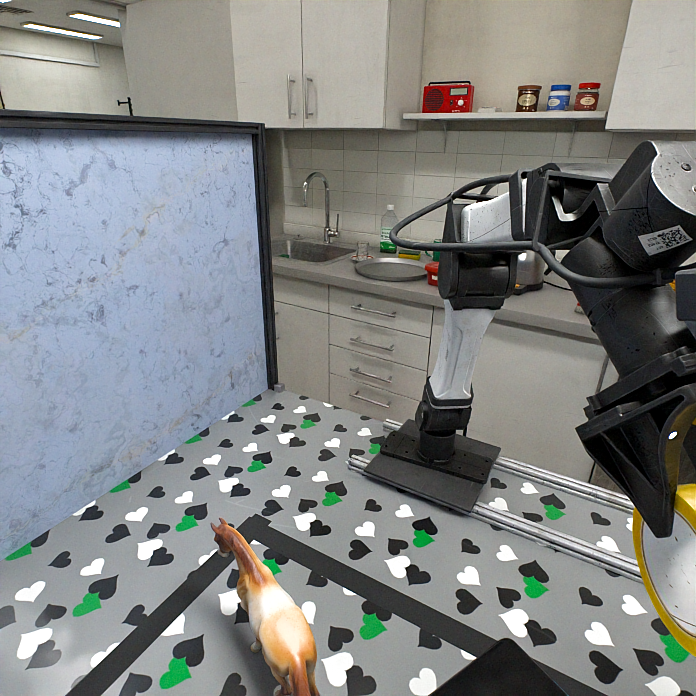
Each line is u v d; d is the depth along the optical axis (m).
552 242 0.373
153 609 0.606
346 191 2.410
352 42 1.806
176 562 0.674
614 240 0.306
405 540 0.718
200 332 0.910
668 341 0.300
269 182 2.670
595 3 1.628
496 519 0.741
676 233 0.272
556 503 0.797
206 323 0.919
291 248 2.549
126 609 0.605
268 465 0.878
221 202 0.883
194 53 2.478
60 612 0.600
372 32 1.753
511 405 1.699
